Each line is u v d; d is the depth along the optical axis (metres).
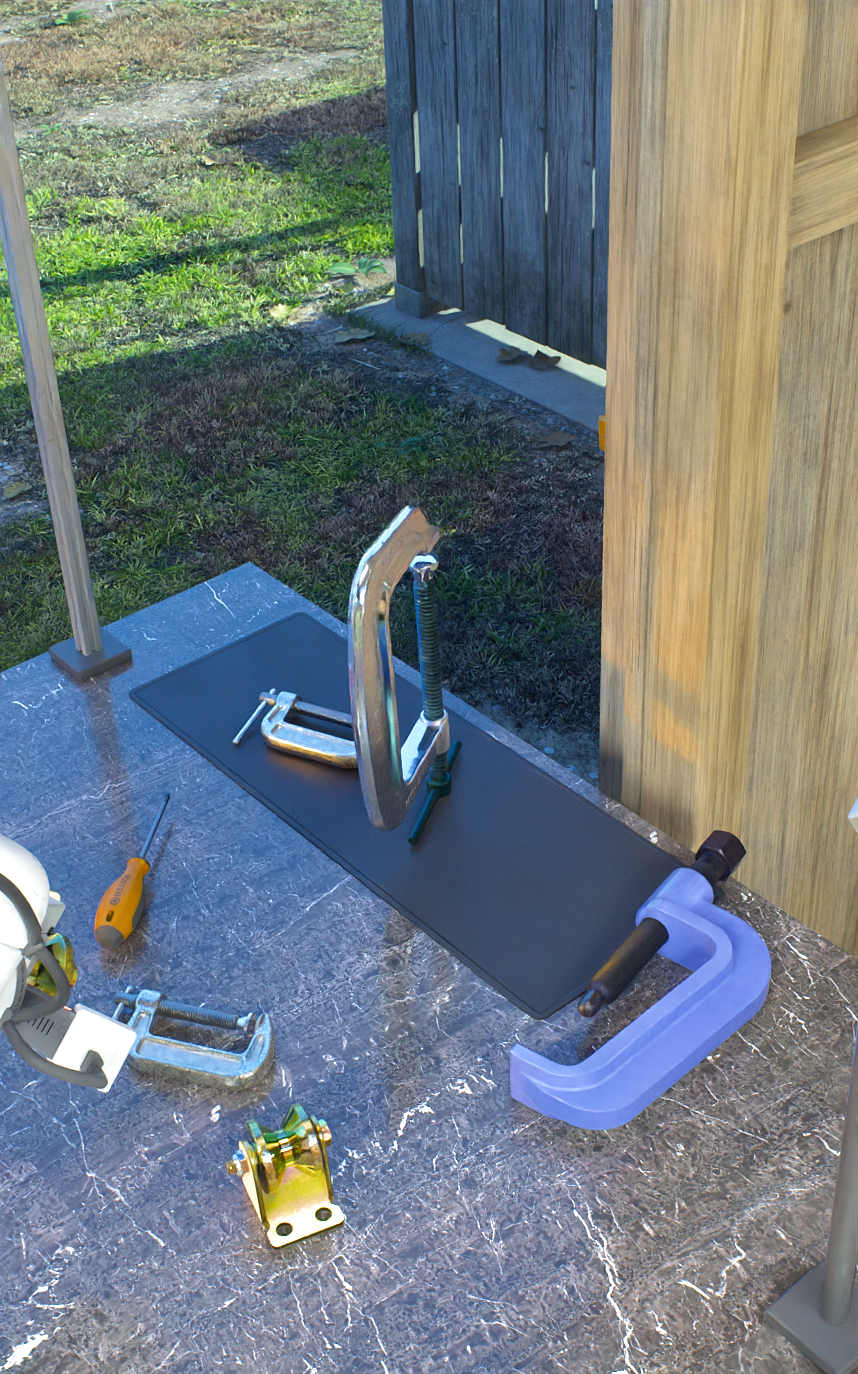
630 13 1.385
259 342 4.403
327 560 3.545
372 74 6.204
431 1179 1.225
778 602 1.712
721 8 1.245
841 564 1.759
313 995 1.374
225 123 5.826
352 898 1.463
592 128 3.782
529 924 1.426
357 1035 1.337
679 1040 1.276
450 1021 1.345
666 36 1.296
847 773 1.950
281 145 5.638
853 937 2.134
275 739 1.616
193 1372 1.110
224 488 3.798
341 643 1.768
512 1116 1.267
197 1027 1.351
